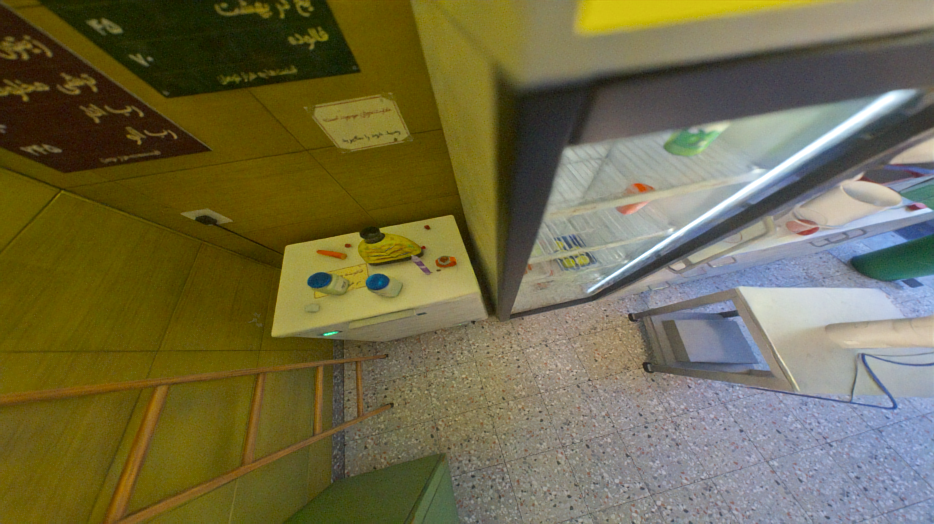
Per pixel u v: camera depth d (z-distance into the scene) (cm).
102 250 65.1
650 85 15.4
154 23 39.8
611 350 144.0
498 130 19.5
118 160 57.7
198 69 46.2
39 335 51.7
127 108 48.9
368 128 64.7
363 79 54.0
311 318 79.2
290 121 58.8
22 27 37.1
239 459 78.8
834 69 17.5
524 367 141.0
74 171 57.8
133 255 70.8
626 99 16.0
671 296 160.9
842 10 13.6
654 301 159.5
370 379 141.2
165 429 65.0
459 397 134.0
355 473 118.1
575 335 149.7
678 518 105.0
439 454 113.4
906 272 147.4
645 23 12.1
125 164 59.8
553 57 12.6
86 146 53.6
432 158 78.9
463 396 134.2
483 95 20.2
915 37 16.6
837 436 117.7
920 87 21.6
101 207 67.9
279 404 98.4
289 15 42.3
